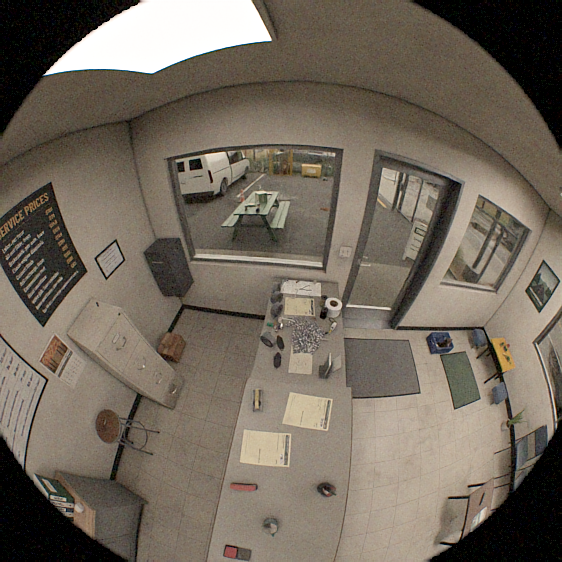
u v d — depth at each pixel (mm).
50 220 636
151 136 1190
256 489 638
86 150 744
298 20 181
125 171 1279
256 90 940
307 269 2086
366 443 1417
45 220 589
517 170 595
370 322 2624
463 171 971
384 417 1606
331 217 1664
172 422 1570
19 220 350
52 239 692
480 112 308
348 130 1079
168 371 1681
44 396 484
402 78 449
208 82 754
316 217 5413
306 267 2084
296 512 522
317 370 1348
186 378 2004
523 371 942
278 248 4097
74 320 958
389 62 341
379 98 829
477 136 658
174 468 1166
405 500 761
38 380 476
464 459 836
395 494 866
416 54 191
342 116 1010
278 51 428
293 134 1175
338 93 883
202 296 2575
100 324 972
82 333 891
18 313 404
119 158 1141
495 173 798
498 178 810
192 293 2568
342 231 1677
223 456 1365
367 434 1493
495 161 720
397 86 577
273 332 1613
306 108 1014
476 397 1411
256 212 3795
